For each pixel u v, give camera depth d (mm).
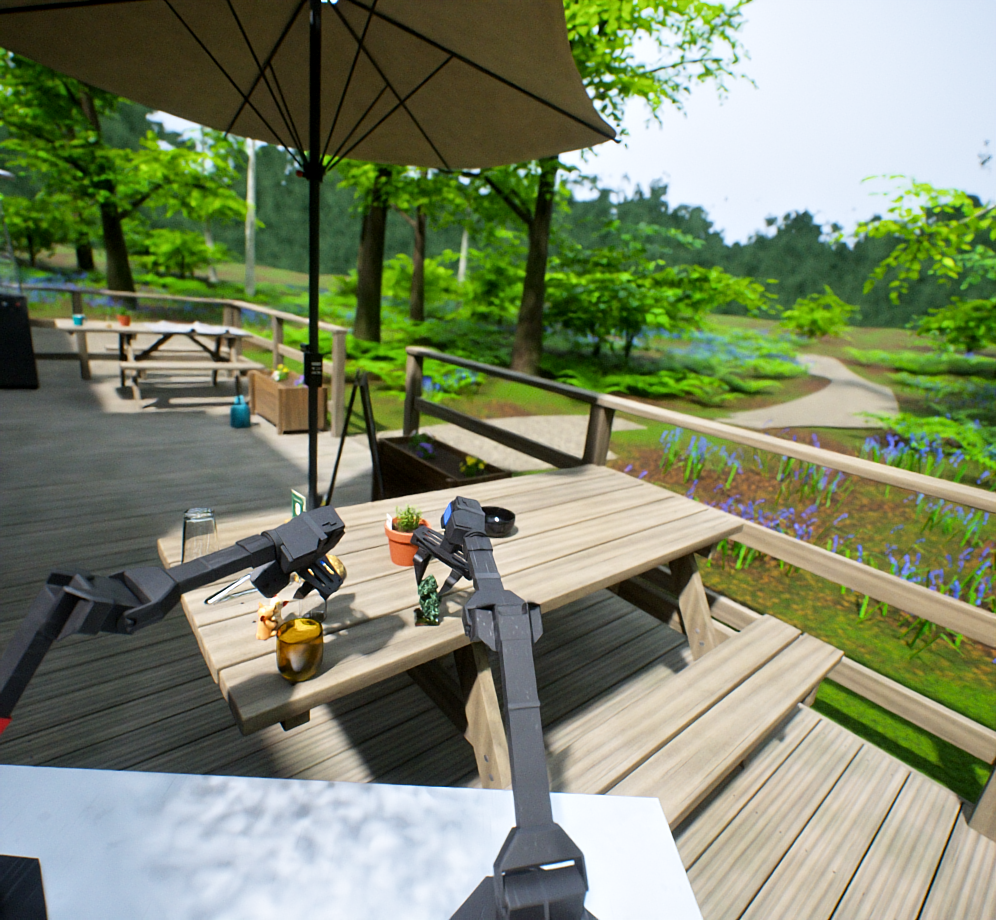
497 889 578
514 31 1443
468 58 1929
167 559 1263
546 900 568
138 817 747
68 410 4972
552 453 2903
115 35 1879
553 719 1910
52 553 2601
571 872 599
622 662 2265
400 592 1232
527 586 1321
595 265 11339
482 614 724
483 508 1637
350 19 1947
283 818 768
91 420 4751
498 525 1533
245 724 841
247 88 2356
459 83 2086
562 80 1632
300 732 1741
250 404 5478
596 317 10954
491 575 851
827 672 1640
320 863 714
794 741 1934
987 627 1598
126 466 3793
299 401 4923
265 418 5460
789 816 1633
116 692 1814
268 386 5115
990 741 1623
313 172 1946
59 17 1767
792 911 1365
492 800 831
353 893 683
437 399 6473
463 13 1494
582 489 2076
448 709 1437
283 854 720
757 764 1814
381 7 1776
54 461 3736
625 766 1191
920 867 1518
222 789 800
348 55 2131
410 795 824
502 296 16474
